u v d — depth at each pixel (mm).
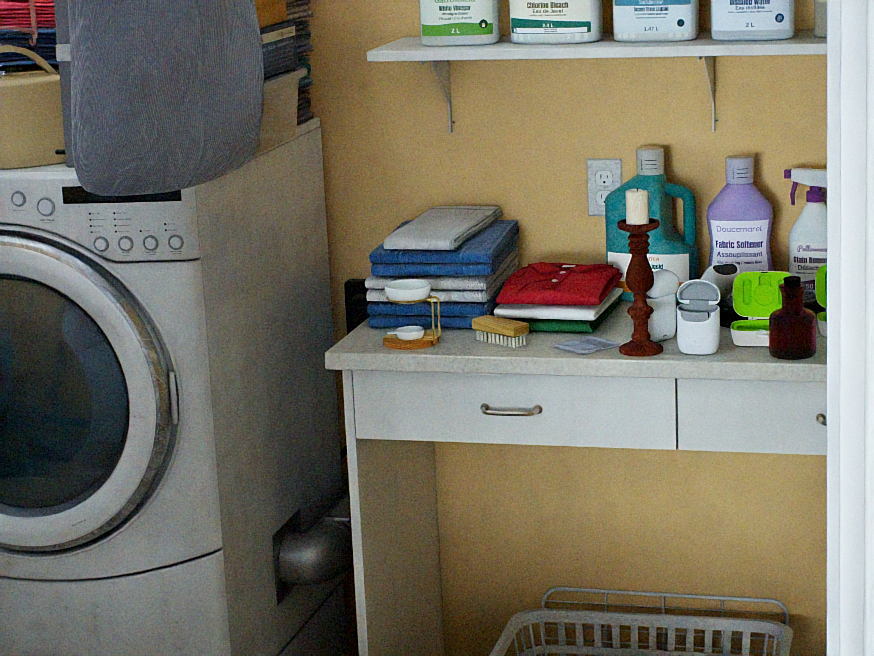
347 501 4016
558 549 4178
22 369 4151
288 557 3813
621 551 4142
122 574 3559
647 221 3450
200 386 3459
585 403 3534
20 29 3156
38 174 3424
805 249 3779
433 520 4194
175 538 3529
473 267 3699
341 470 4262
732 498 4052
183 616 3564
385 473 3855
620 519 4126
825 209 3769
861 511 1114
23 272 3432
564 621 4071
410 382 3610
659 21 3675
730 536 4073
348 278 4152
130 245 3399
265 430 3737
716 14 3646
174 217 3385
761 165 3873
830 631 1191
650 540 4120
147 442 3446
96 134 2853
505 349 3571
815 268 3782
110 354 4127
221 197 3501
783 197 3877
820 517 4014
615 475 4105
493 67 3963
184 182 3003
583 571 4175
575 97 3935
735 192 3781
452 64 3983
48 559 3579
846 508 1116
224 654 3580
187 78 2948
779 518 4037
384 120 4048
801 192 3866
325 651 4102
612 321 3735
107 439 3898
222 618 3565
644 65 3885
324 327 4054
